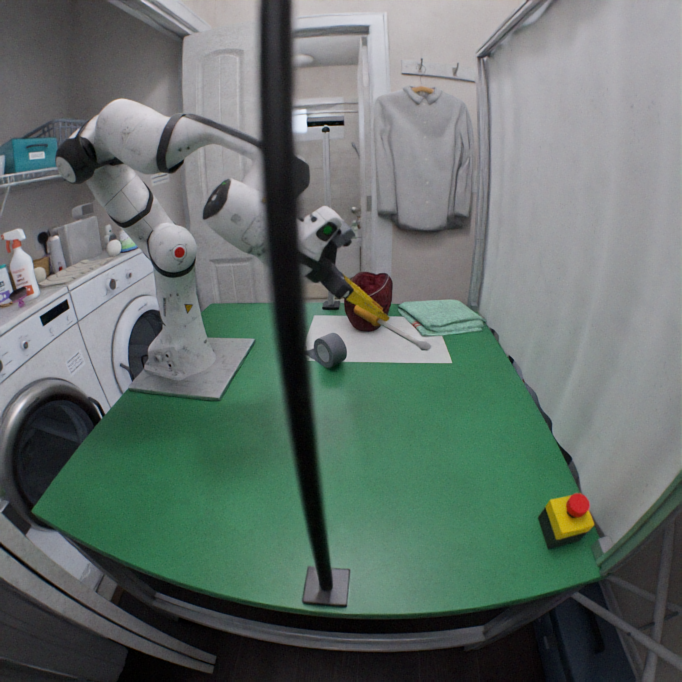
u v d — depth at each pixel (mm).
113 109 370
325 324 1099
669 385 271
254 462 579
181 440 620
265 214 143
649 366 316
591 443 457
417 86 1263
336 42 2396
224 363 870
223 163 1275
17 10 591
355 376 829
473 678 537
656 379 298
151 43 1050
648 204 300
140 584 598
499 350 914
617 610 514
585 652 426
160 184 1450
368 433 647
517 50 544
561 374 596
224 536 430
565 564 327
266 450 608
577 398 513
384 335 1019
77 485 467
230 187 401
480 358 880
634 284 360
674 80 181
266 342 999
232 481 535
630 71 242
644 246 327
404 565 386
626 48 229
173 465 557
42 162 802
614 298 408
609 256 408
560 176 534
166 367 824
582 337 521
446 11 1020
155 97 1215
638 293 353
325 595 339
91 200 1482
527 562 350
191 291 764
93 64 1067
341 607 330
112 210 574
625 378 380
